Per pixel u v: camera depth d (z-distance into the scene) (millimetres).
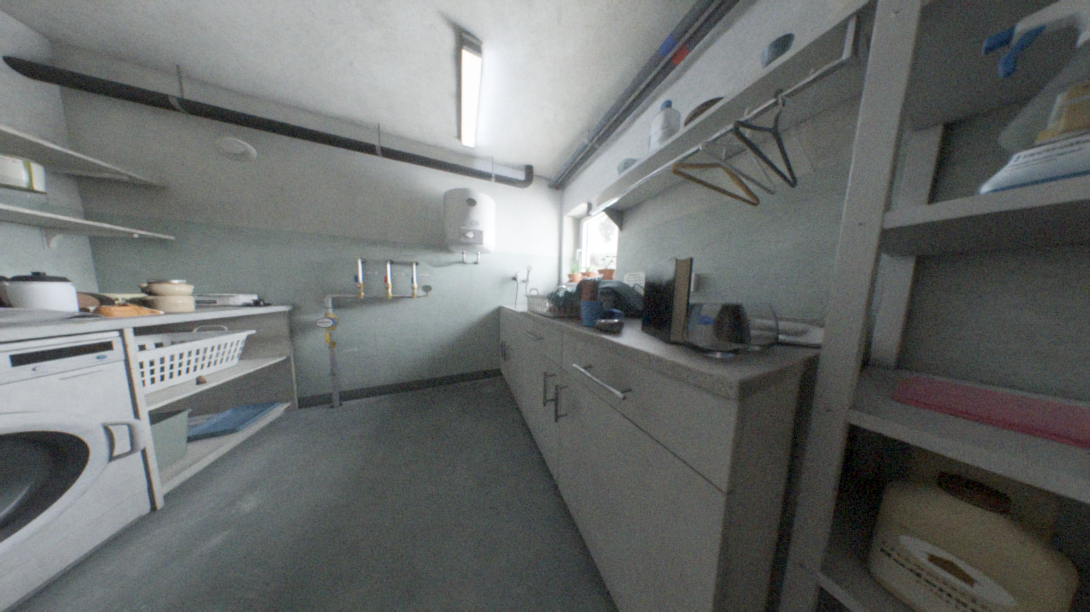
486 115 1136
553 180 1660
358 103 1074
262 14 730
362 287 1253
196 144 985
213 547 568
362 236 1278
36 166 695
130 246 938
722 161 426
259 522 630
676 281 370
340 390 1309
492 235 1341
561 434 658
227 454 886
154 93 864
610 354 433
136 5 711
